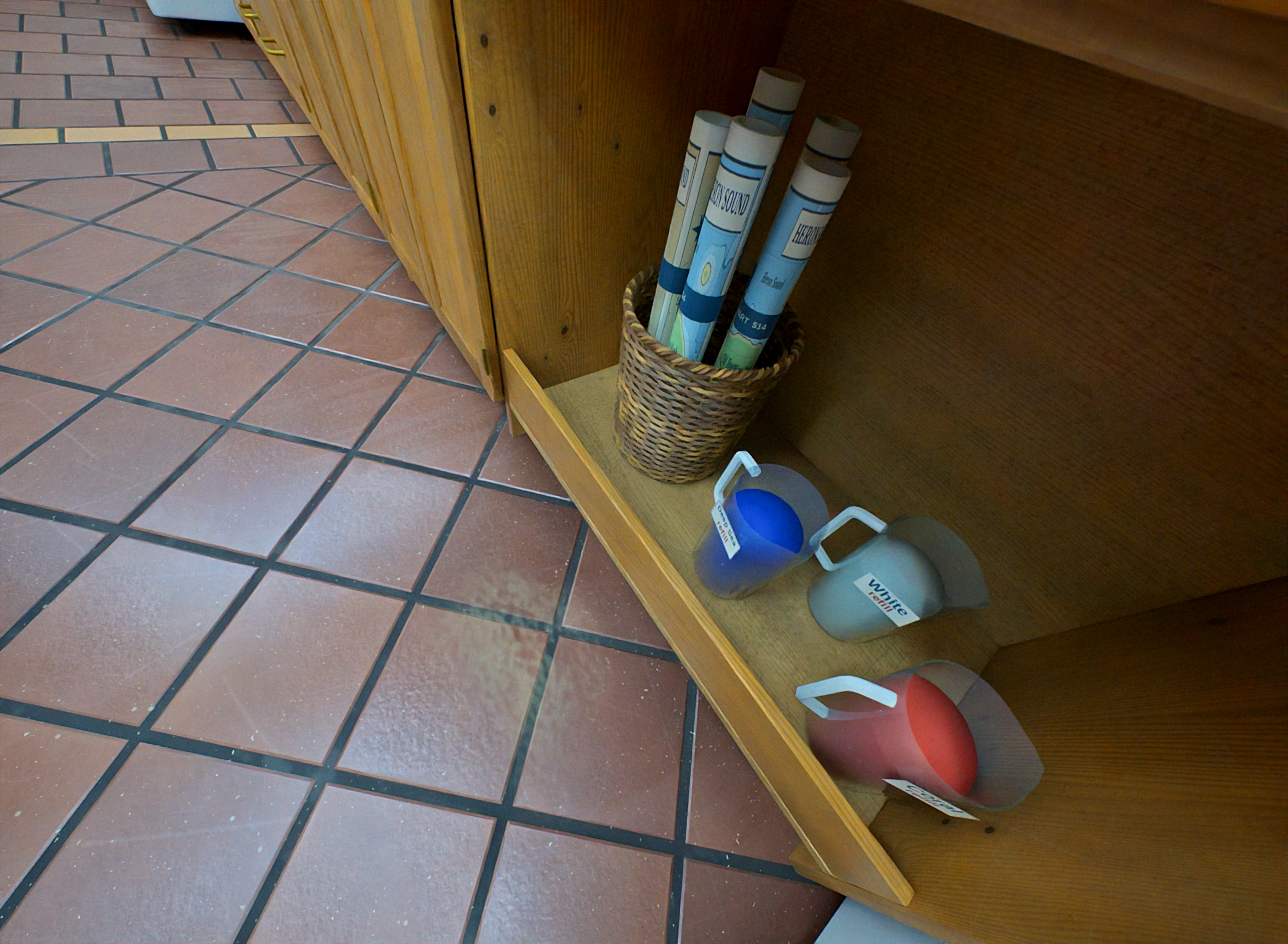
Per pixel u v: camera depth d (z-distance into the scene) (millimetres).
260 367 749
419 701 503
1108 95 322
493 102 376
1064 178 357
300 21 737
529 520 664
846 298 547
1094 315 374
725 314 592
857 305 539
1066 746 346
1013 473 473
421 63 387
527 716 514
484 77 359
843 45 443
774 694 482
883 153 453
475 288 513
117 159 1042
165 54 1447
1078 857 264
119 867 391
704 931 431
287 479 636
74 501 568
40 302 750
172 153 1099
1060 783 319
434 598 575
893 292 499
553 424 537
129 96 1235
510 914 415
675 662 578
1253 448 333
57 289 774
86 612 499
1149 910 217
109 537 551
